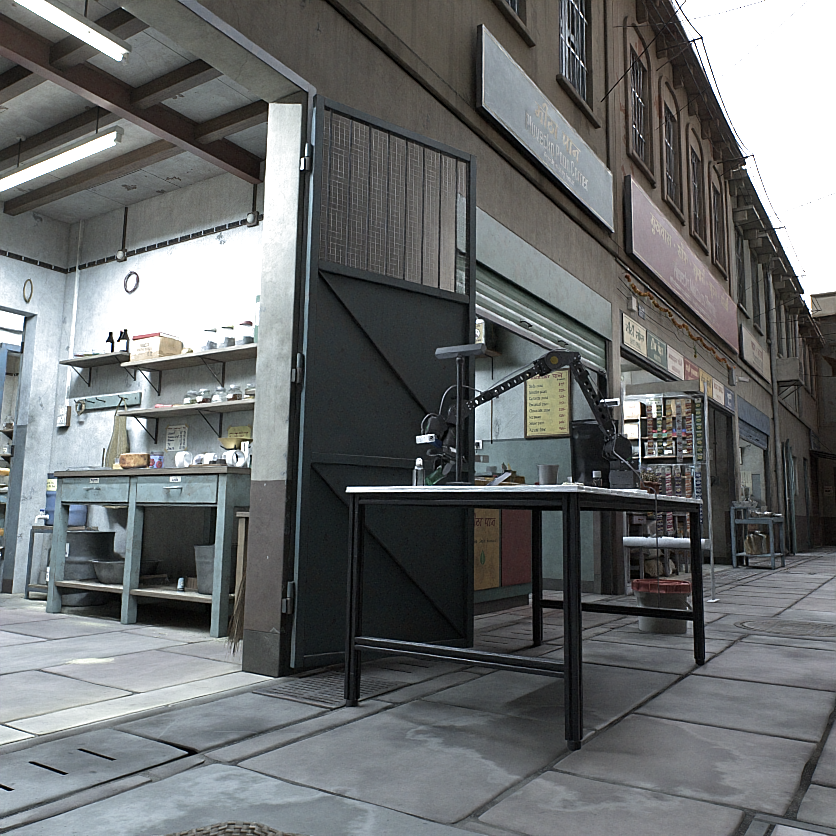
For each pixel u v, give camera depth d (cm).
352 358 318.9
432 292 346.2
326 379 310.2
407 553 325.4
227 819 153.5
